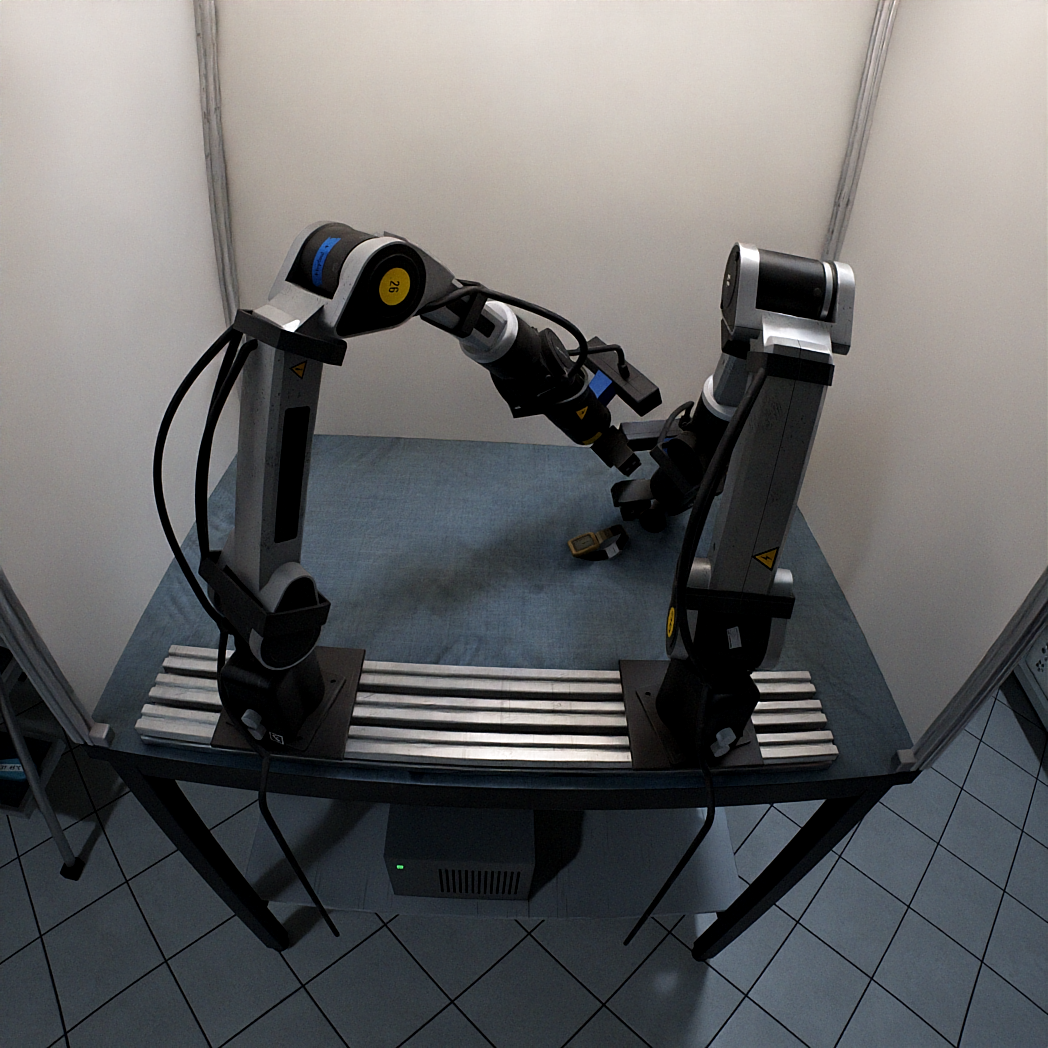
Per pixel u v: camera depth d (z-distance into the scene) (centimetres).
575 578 80.1
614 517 90.5
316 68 67.9
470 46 67.4
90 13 44.2
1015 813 133.4
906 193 64.7
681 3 63.6
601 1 63.8
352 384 97.0
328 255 40.4
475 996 102.1
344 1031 94.2
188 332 76.2
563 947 111.0
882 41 63.4
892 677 68.0
